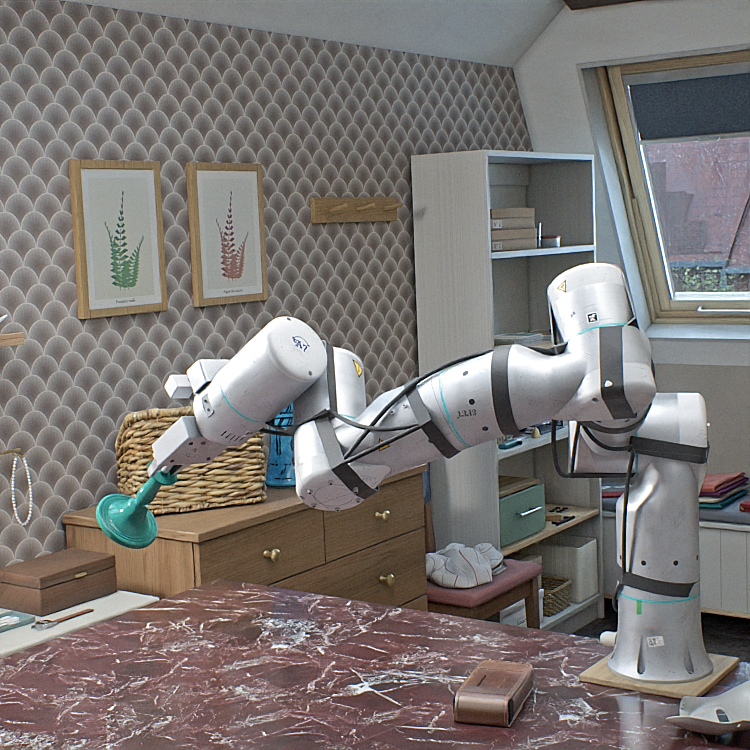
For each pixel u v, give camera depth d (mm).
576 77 4920
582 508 5083
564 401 1586
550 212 5051
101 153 3355
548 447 5172
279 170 3931
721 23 4516
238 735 1836
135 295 3443
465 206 4362
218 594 2558
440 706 1915
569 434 2011
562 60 4912
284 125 3943
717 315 5306
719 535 4875
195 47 3623
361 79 4252
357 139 4244
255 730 1852
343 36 4134
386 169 4381
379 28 4209
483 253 4341
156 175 3486
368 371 4332
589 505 5093
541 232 5084
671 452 1916
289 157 3967
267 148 3883
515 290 5059
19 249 3152
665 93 4935
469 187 4344
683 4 4551
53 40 3217
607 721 1831
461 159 4350
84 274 3293
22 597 2824
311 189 4058
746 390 5216
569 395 1581
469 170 4337
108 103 3369
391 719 1872
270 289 3913
